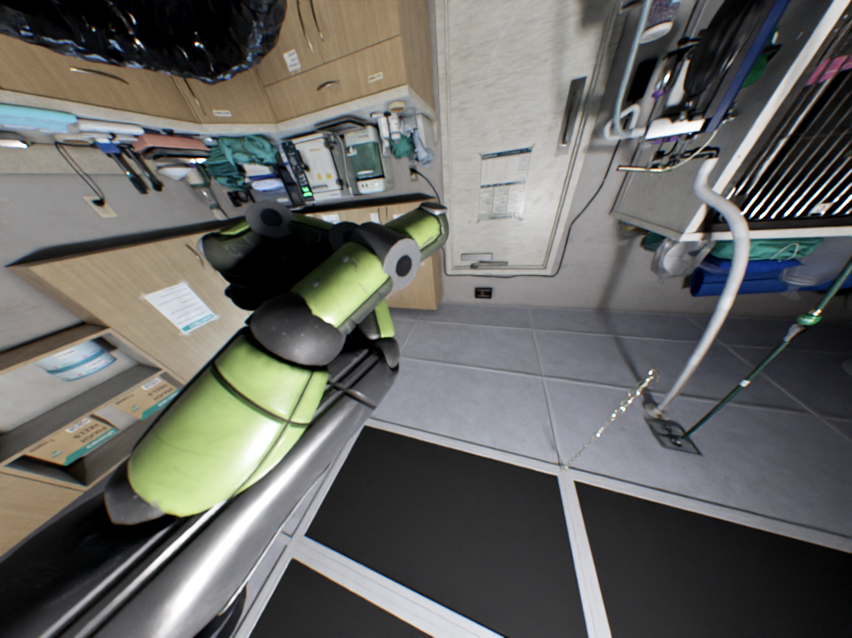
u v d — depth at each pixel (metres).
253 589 0.789
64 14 0.439
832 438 0.976
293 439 0.050
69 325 1.142
